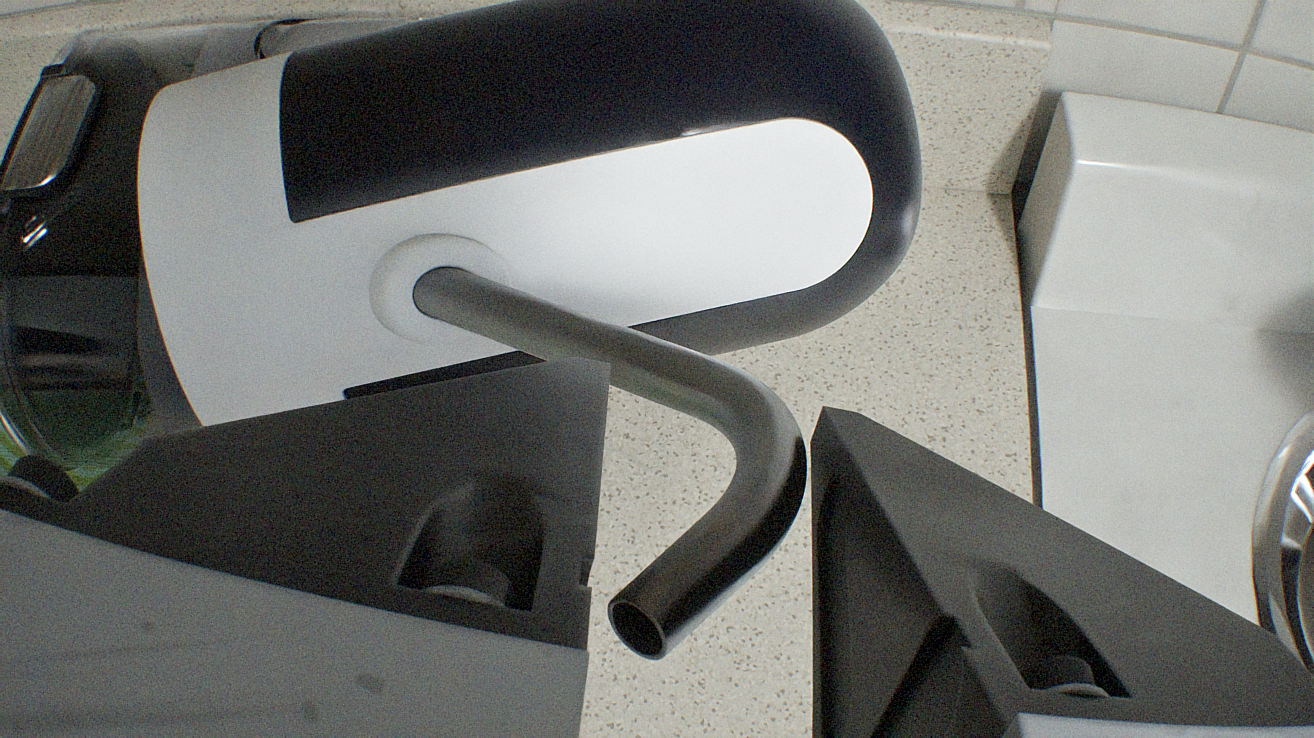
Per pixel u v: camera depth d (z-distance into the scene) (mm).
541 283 177
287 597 53
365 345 178
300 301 172
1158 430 448
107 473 64
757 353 477
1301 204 411
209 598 52
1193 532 423
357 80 177
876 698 80
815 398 465
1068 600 77
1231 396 454
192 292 169
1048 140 459
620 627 100
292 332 174
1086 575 83
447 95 174
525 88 174
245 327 172
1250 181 411
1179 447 443
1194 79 450
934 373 468
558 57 176
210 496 65
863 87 180
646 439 459
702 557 100
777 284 186
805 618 417
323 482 71
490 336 160
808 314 195
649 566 100
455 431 87
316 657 50
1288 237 425
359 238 171
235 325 172
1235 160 415
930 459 107
